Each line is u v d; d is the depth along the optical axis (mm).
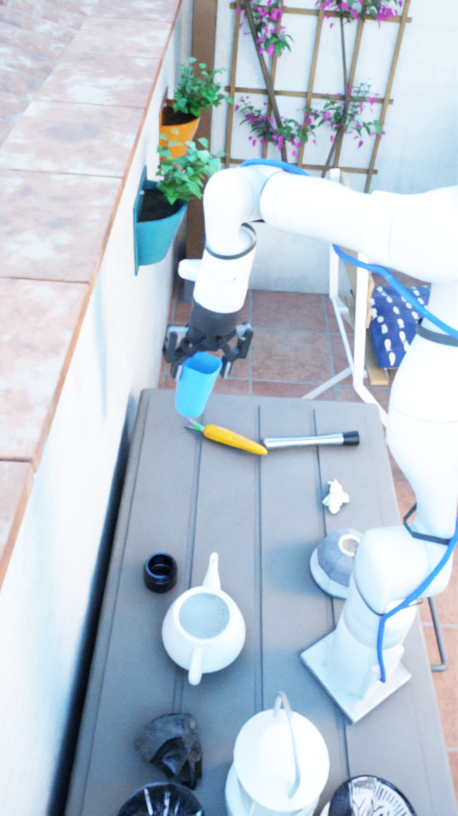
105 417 1210
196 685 1034
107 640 1080
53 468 825
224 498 1303
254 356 2480
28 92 2384
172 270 2690
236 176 859
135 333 1581
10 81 2380
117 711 998
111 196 1048
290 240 2641
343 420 1484
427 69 2413
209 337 1051
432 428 737
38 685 821
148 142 1587
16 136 1187
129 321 1457
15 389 717
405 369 756
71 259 909
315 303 2756
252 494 1315
